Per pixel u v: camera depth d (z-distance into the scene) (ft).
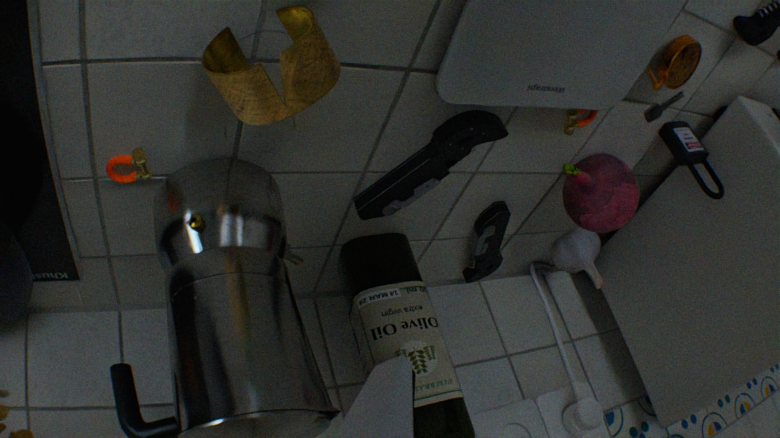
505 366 1.853
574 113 1.335
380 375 0.304
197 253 1.022
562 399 1.799
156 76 0.922
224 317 0.942
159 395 1.417
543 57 1.077
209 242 1.046
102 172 1.072
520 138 1.397
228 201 1.081
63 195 1.068
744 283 1.405
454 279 2.008
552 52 1.070
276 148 1.182
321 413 0.928
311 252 1.582
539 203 1.721
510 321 1.985
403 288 1.483
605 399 1.887
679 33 1.190
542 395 1.788
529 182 1.591
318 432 0.970
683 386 1.621
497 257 1.846
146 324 1.537
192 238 1.047
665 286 1.726
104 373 1.393
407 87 1.137
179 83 0.954
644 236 1.821
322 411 1.019
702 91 1.435
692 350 1.596
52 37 0.766
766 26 1.161
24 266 1.047
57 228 1.139
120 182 1.090
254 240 1.088
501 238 1.735
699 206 1.580
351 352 1.712
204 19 0.857
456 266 1.924
